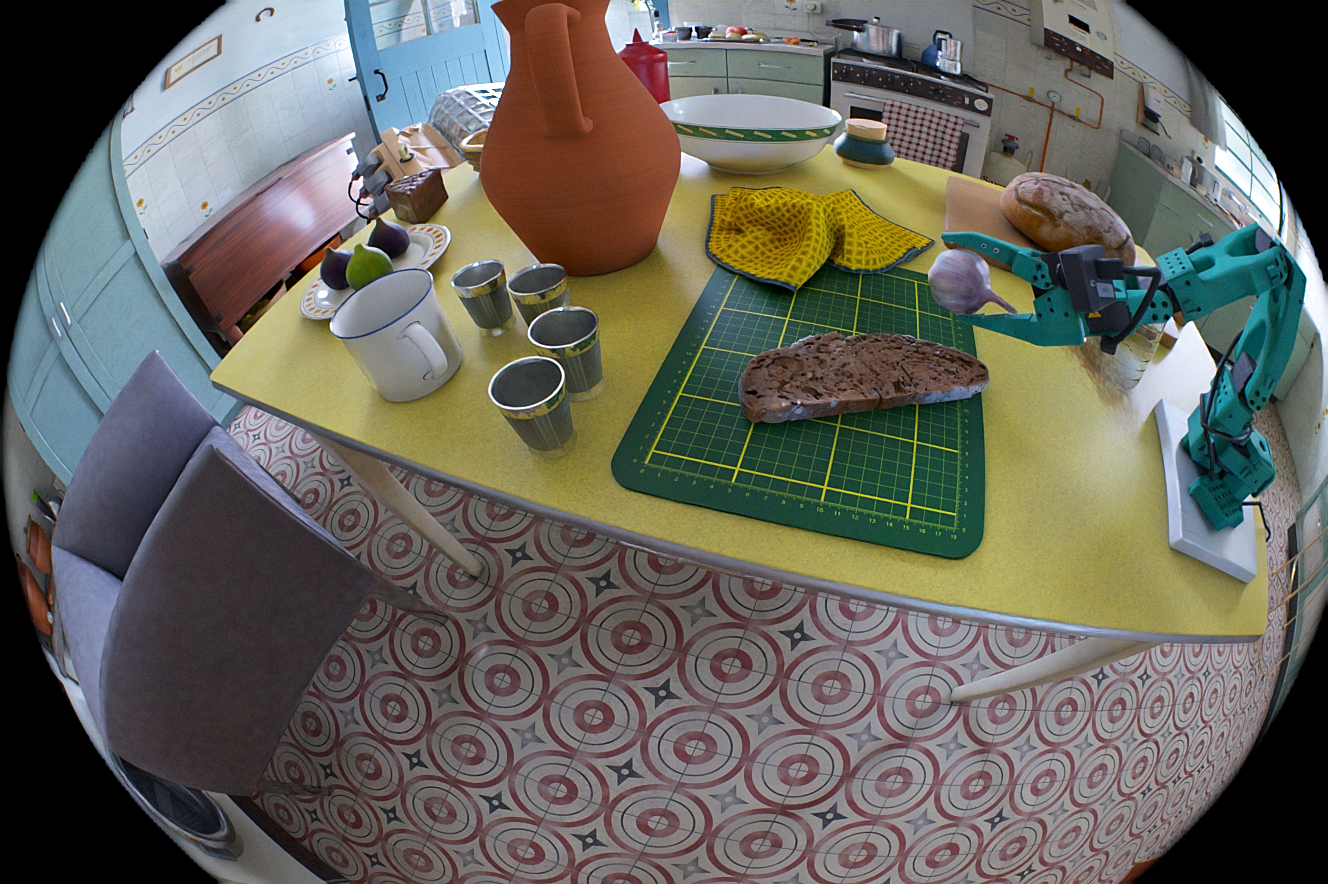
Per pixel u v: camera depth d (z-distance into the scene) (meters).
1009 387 0.329
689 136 0.498
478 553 1.088
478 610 1.002
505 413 0.268
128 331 0.798
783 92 1.422
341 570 0.654
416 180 0.520
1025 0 0.712
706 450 0.306
